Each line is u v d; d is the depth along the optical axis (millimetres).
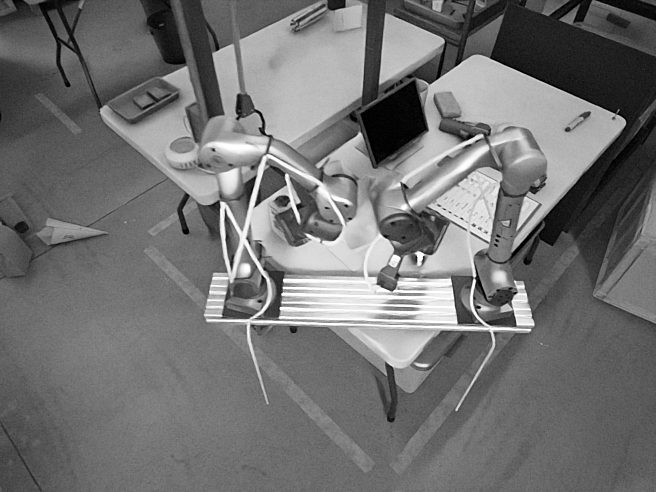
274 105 1666
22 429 1708
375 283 1167
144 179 2491
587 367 1848
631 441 1679
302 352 1889
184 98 1692
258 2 3685
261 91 1717
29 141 2679
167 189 2445
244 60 1842
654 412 1741
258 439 1685
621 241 2018
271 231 1314
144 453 1657
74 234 2210
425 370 1526
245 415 1737
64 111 2847
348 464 1634
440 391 1791
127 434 1697
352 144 1538
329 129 2129
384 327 1123
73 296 2051
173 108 1656
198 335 1936
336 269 1235
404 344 1105
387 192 846
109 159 2586
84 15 3565
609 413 1739
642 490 1583
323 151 2038
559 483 1596
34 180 2488
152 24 3072
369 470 1622
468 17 1835
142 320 1979
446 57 2675
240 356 1879
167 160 1493
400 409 1749
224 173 824
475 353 1885
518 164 732
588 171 1922
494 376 1826
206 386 1804
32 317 1988
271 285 1132
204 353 1887
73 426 1714
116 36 3377
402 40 1930
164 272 2127
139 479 1606
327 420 1725
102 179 2491
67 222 2309
